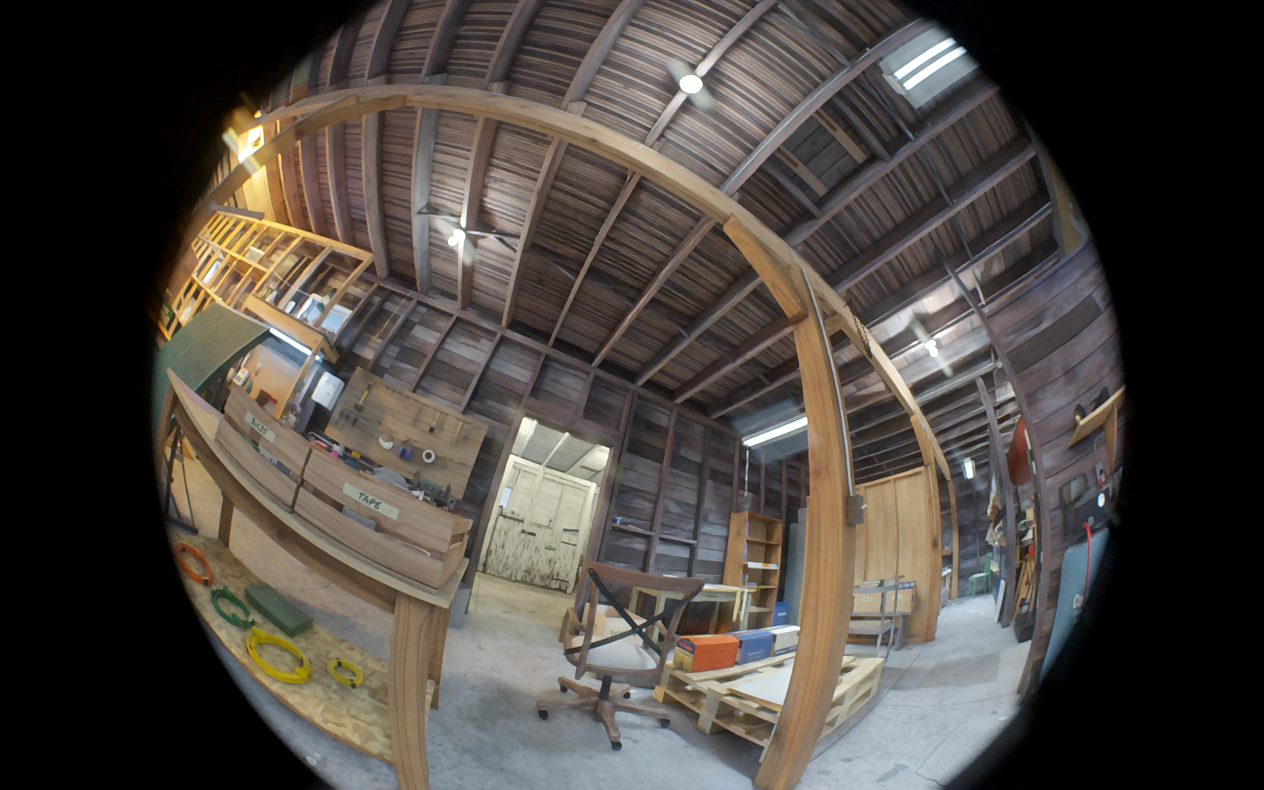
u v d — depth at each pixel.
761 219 1.835
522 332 3.392
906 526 2.480
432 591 0.427
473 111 0.879
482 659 1.269
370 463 2.083
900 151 0.816
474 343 3.046
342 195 1.507
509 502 6.363
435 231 2.252
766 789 0.337
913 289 1.725
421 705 0.292
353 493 0.413
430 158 1.478
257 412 0.290
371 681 0.413
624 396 3.773
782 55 0.672
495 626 1.974
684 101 1.122
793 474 4.932
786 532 4.353
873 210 1.424
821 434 1.047
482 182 1.771
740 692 0.945
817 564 0.831
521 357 3.279
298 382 1.465
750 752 0.637
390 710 0.238
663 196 1.848
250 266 1.038
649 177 1.272
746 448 4.524
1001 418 2.474
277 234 1.570
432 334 2.816
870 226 1.549
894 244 1.437
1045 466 0.431
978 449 3.390
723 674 1.238
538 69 0.954
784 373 3.145
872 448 4.290
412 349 2.647
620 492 3.289
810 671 0.613
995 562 1.585
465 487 2.425
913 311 1.998
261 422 0.295
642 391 3.807
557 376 3.422
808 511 3.924
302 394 1.726
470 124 1.291
